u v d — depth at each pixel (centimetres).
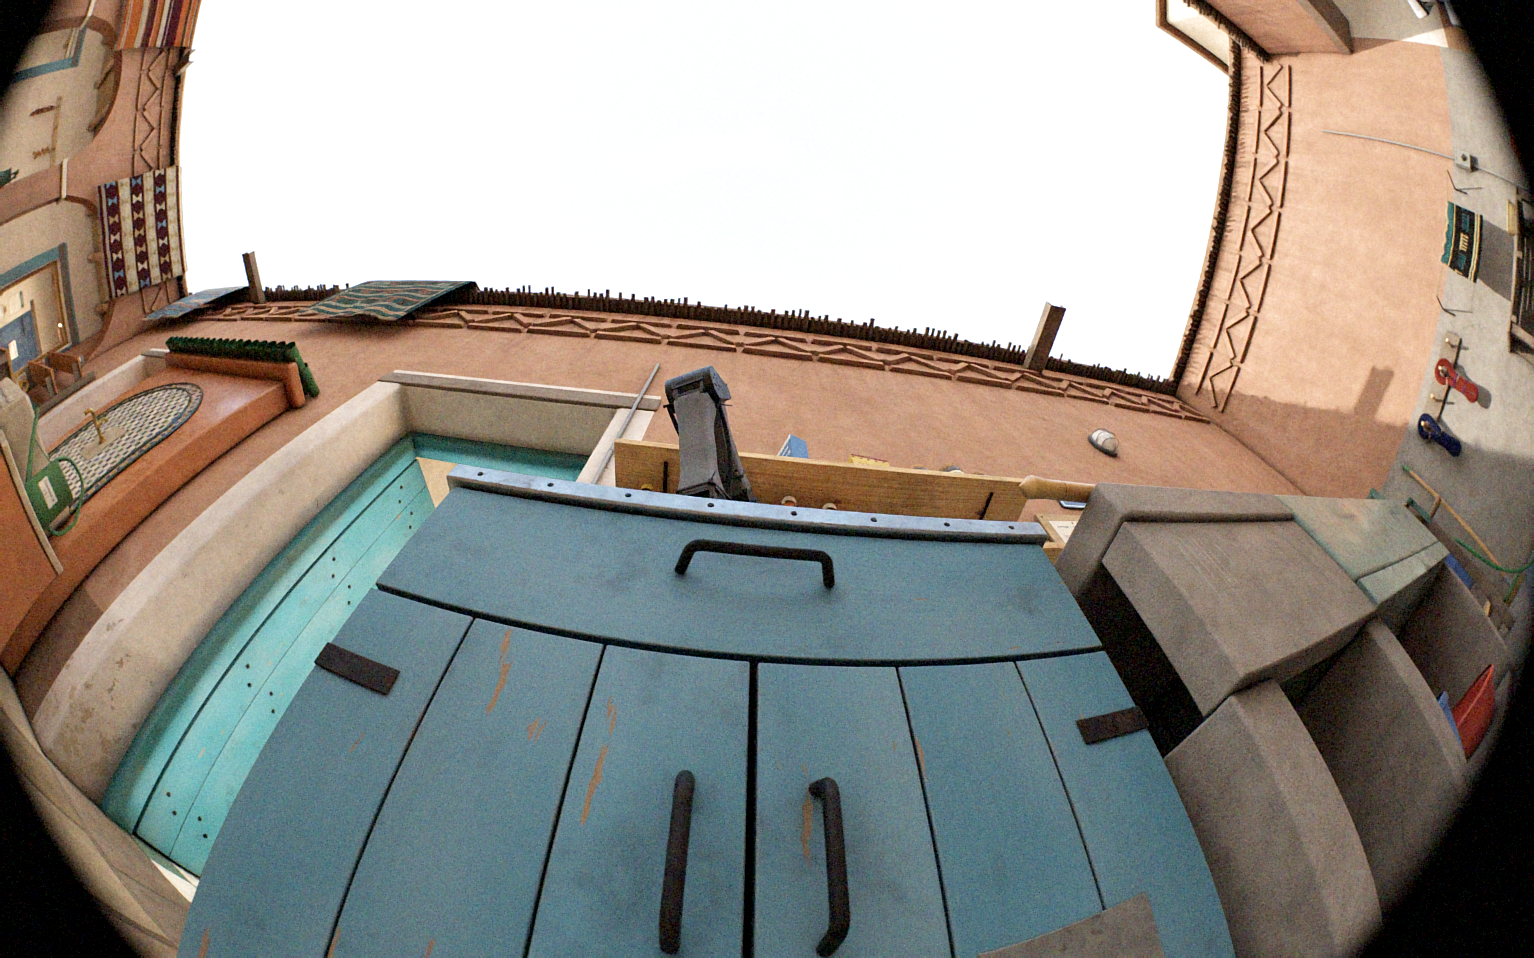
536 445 196.3
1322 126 131.5
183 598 67.8
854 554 47.7
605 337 263.0
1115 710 29.6
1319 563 34.3
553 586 38.9
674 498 51.6
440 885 15.2
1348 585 29.2
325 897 10.9
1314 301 176.8
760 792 25.1
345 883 12.5
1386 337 114.9
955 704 31.8
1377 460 123.0
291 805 15.0
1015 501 129.6
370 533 162.3
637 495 51.2
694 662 34.2
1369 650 22.1
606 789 23.9
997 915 16.4
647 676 32.4
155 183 180.5
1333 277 156.3
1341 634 23.8
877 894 18.8
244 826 11.5
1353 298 140.6
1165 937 10.5
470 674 29.3
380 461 169.6
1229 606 29.9
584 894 17.4
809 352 274.4
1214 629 27.6
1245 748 19.1
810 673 34.3
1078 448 203.4
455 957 11.4
